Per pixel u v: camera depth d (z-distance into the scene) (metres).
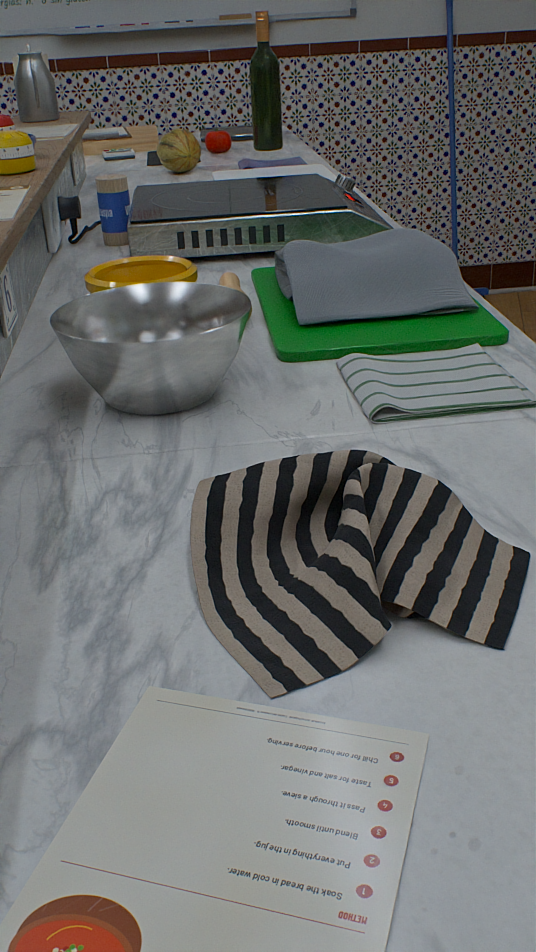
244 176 1.856
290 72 3.637
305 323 0.961
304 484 0.596
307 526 0.608
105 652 0.511
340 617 0.503
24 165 1.215
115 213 1.384
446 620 0.506
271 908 0.358
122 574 0.581
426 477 0.573
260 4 3.509
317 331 0.954
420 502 0.563
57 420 0.809
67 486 0.694
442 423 0.762
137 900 0.364
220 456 0.727
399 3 3.573
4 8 3.420
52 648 0.516
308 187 1.406
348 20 3.581
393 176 3.868
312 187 1.404
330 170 1.941
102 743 0.447
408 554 0.533
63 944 0.348
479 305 1.005
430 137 3.811
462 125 3.804
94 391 0.867
